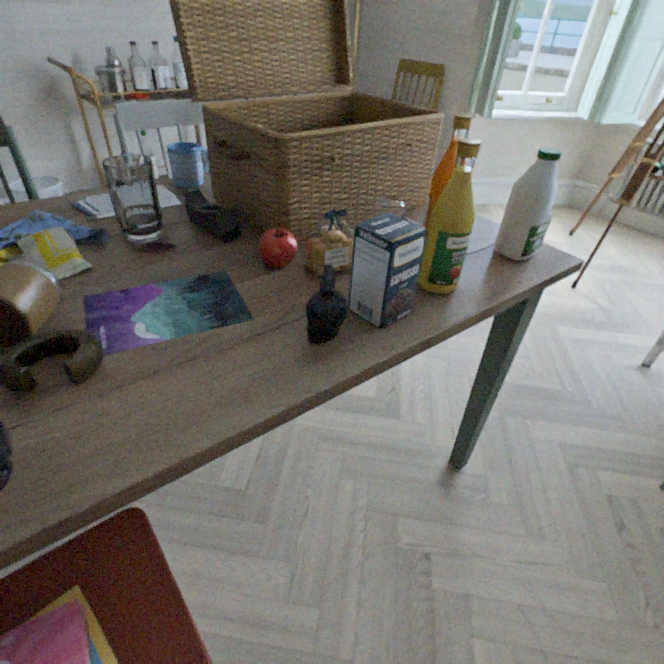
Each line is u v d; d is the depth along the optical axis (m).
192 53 0.932
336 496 1.252
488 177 3.128
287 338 0.635
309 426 1.455
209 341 0.622
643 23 2.360
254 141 0.813
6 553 0.384
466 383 1.657
